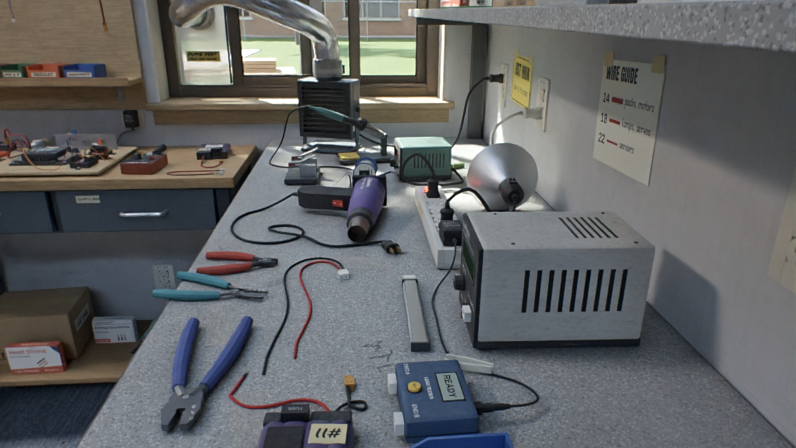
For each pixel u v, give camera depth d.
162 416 0.565
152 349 0.698
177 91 1.878
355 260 0.951
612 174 0.936
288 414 0.542
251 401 0.606
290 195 1.185
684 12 0.291
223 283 0.844
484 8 0.736
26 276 1.955
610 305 0.680
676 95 0.745
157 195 1.497
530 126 1.369
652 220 0.812
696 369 0.666
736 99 0.628
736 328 0.635
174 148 1.794
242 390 0.624
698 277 0.705
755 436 0.561
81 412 1.929
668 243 0.771
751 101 0.604
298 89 1.625
